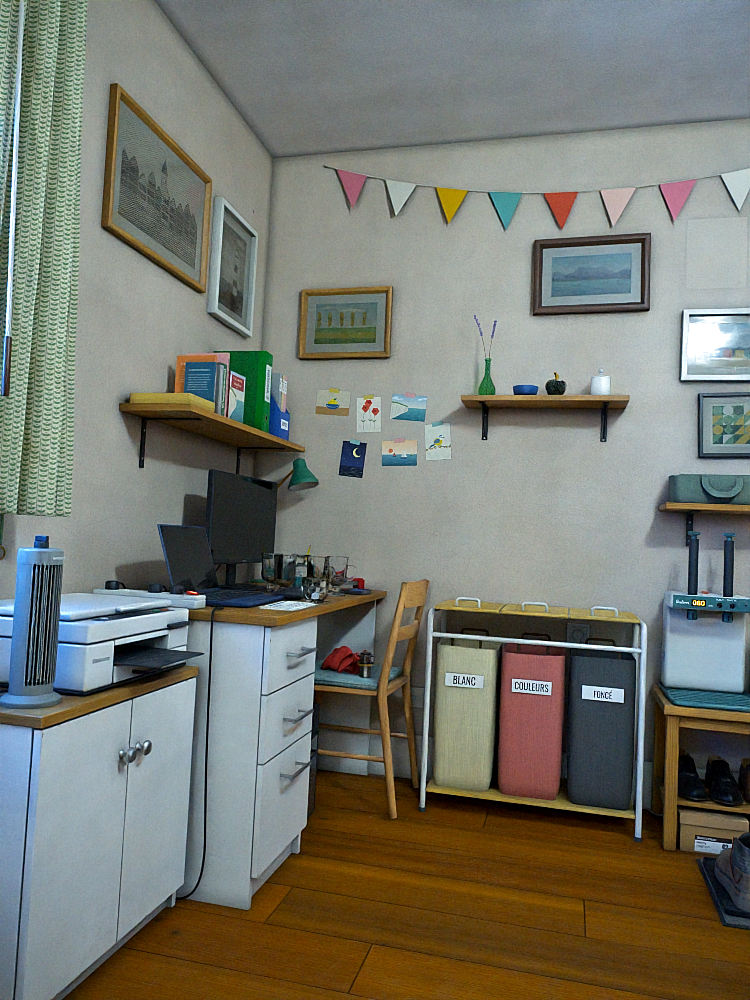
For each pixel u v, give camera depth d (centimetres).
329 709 307.8
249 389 277.4
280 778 203.8
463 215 312.2
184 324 264.3
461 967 169.1
